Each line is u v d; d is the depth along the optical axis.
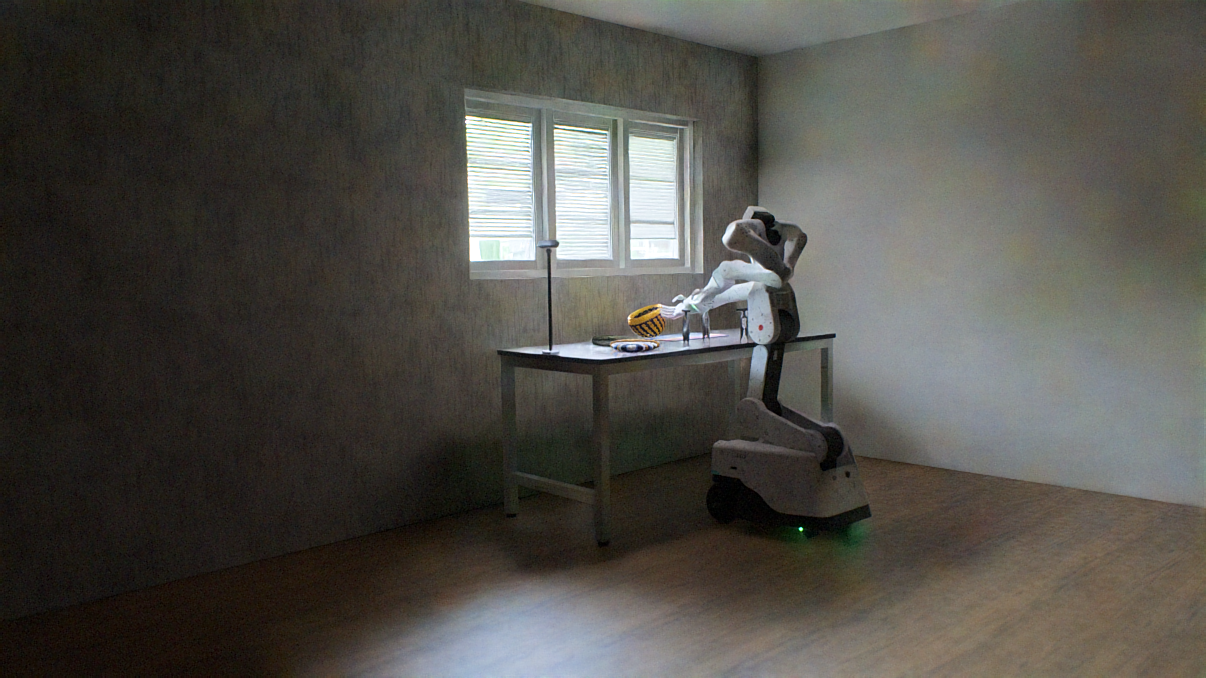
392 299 4.316
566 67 4.991
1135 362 4.660
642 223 5.666
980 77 5.112
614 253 5.473
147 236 3.557
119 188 3.481
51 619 3.296
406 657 2.923
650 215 5.718
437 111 4.438
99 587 3.498
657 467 5.580
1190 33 4.393
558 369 4.169
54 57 3.312
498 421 4.784
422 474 4.477
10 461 3.277
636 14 5.047
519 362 4.375
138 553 3.590
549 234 5.055
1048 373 4.965
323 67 4.024
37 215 3.298
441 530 4.325
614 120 5.421
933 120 5.321
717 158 5.909
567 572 3.704
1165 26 4.464
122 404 3.524
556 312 5.024
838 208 5.799
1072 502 4.626
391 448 4.350
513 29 4.730
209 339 3.740
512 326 4.818
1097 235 4.744
